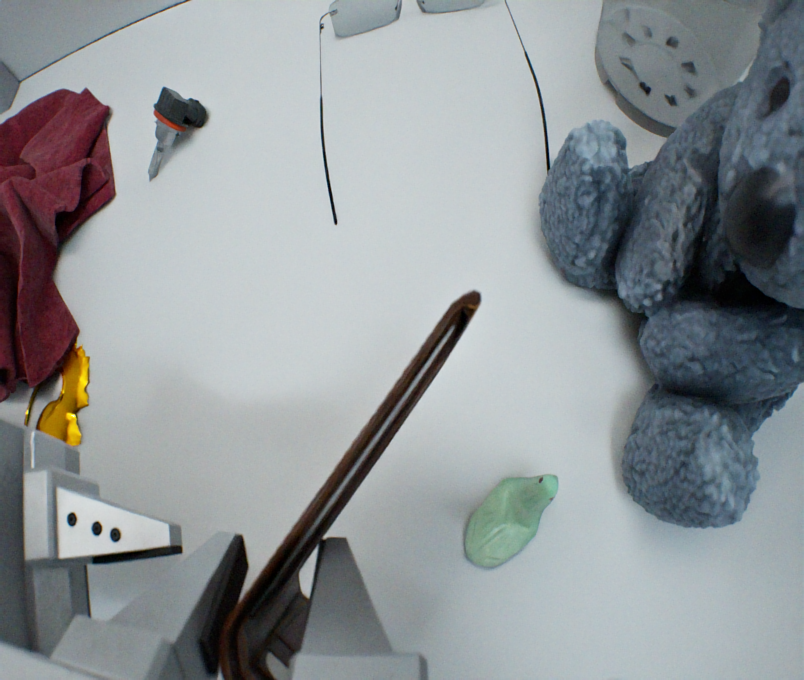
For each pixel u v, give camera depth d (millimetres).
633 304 194
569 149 191
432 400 229
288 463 229
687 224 175
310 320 248
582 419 217
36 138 301
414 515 215
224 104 302
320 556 97
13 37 328
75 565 120
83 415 252
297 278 256
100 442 245
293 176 275
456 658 195
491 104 272
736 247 111
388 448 225
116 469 239
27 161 289
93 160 278
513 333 233
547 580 199
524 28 287
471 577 204
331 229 261
